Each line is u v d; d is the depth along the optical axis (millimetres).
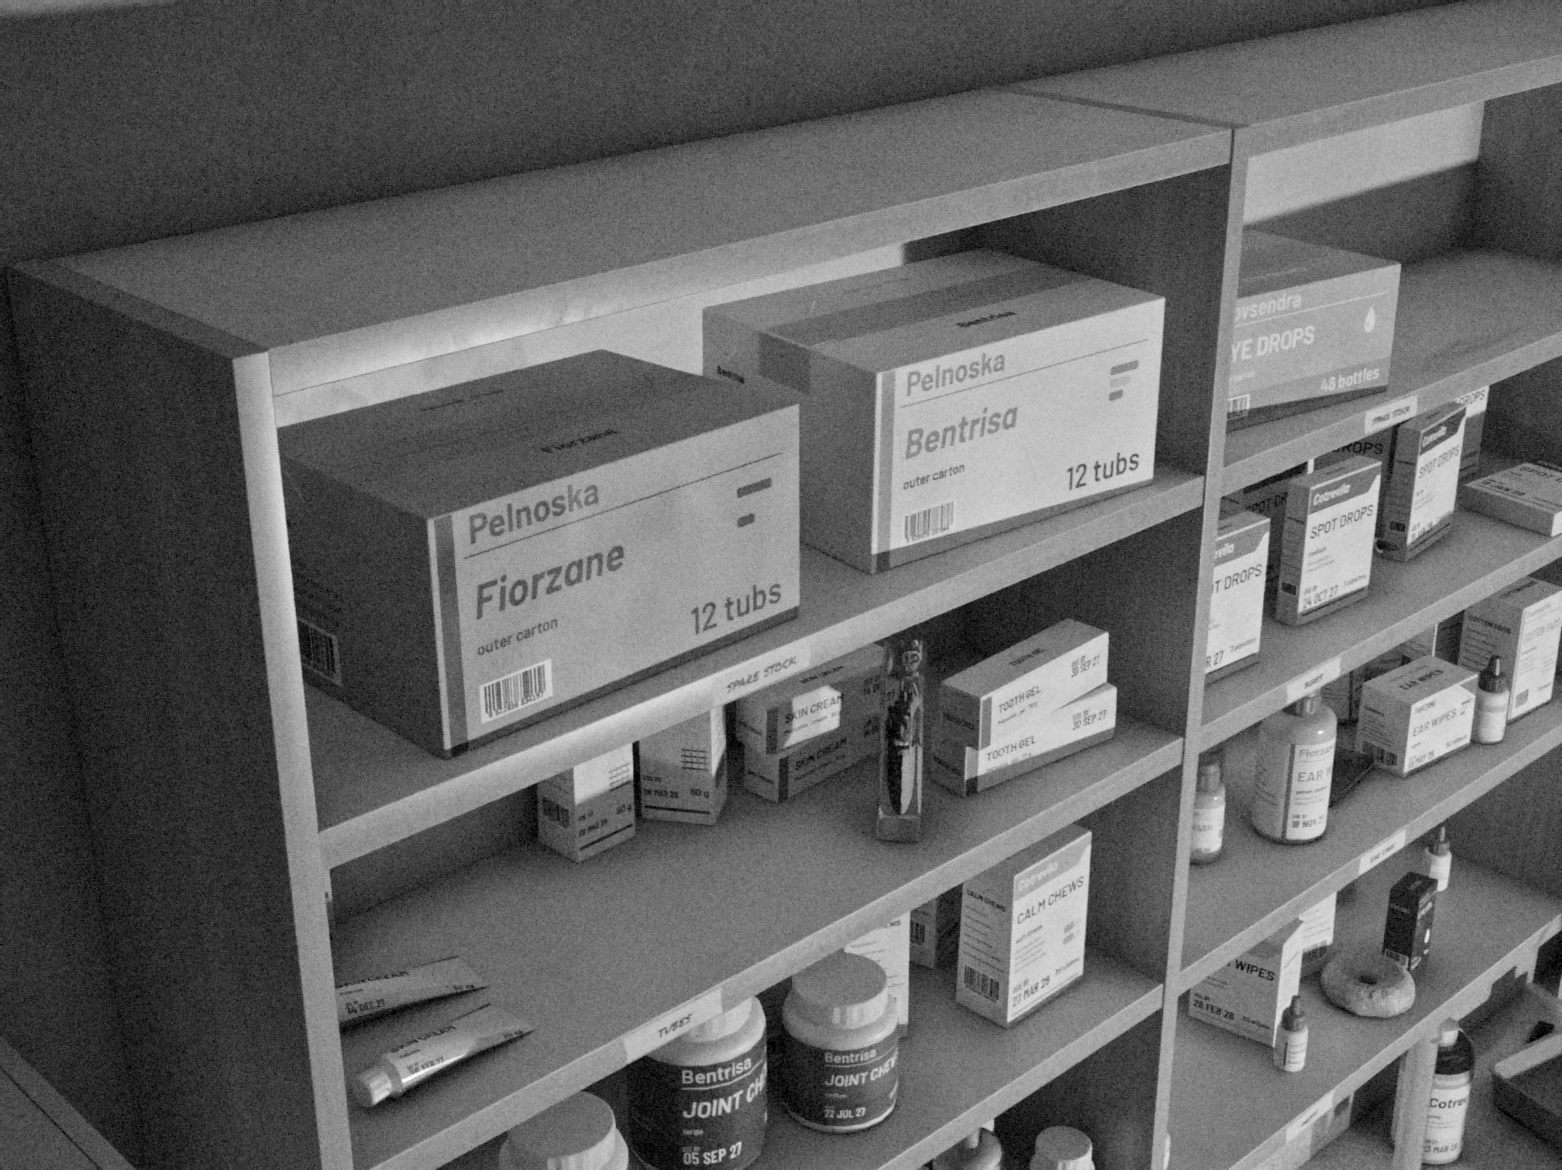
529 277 975
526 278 973
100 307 935
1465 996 1970
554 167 1206
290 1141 1037
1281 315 1471
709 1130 1329
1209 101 1397
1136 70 1515
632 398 1146
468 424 1105
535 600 1036
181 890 1052
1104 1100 1639
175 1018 1107
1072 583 1514
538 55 1188
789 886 1290
